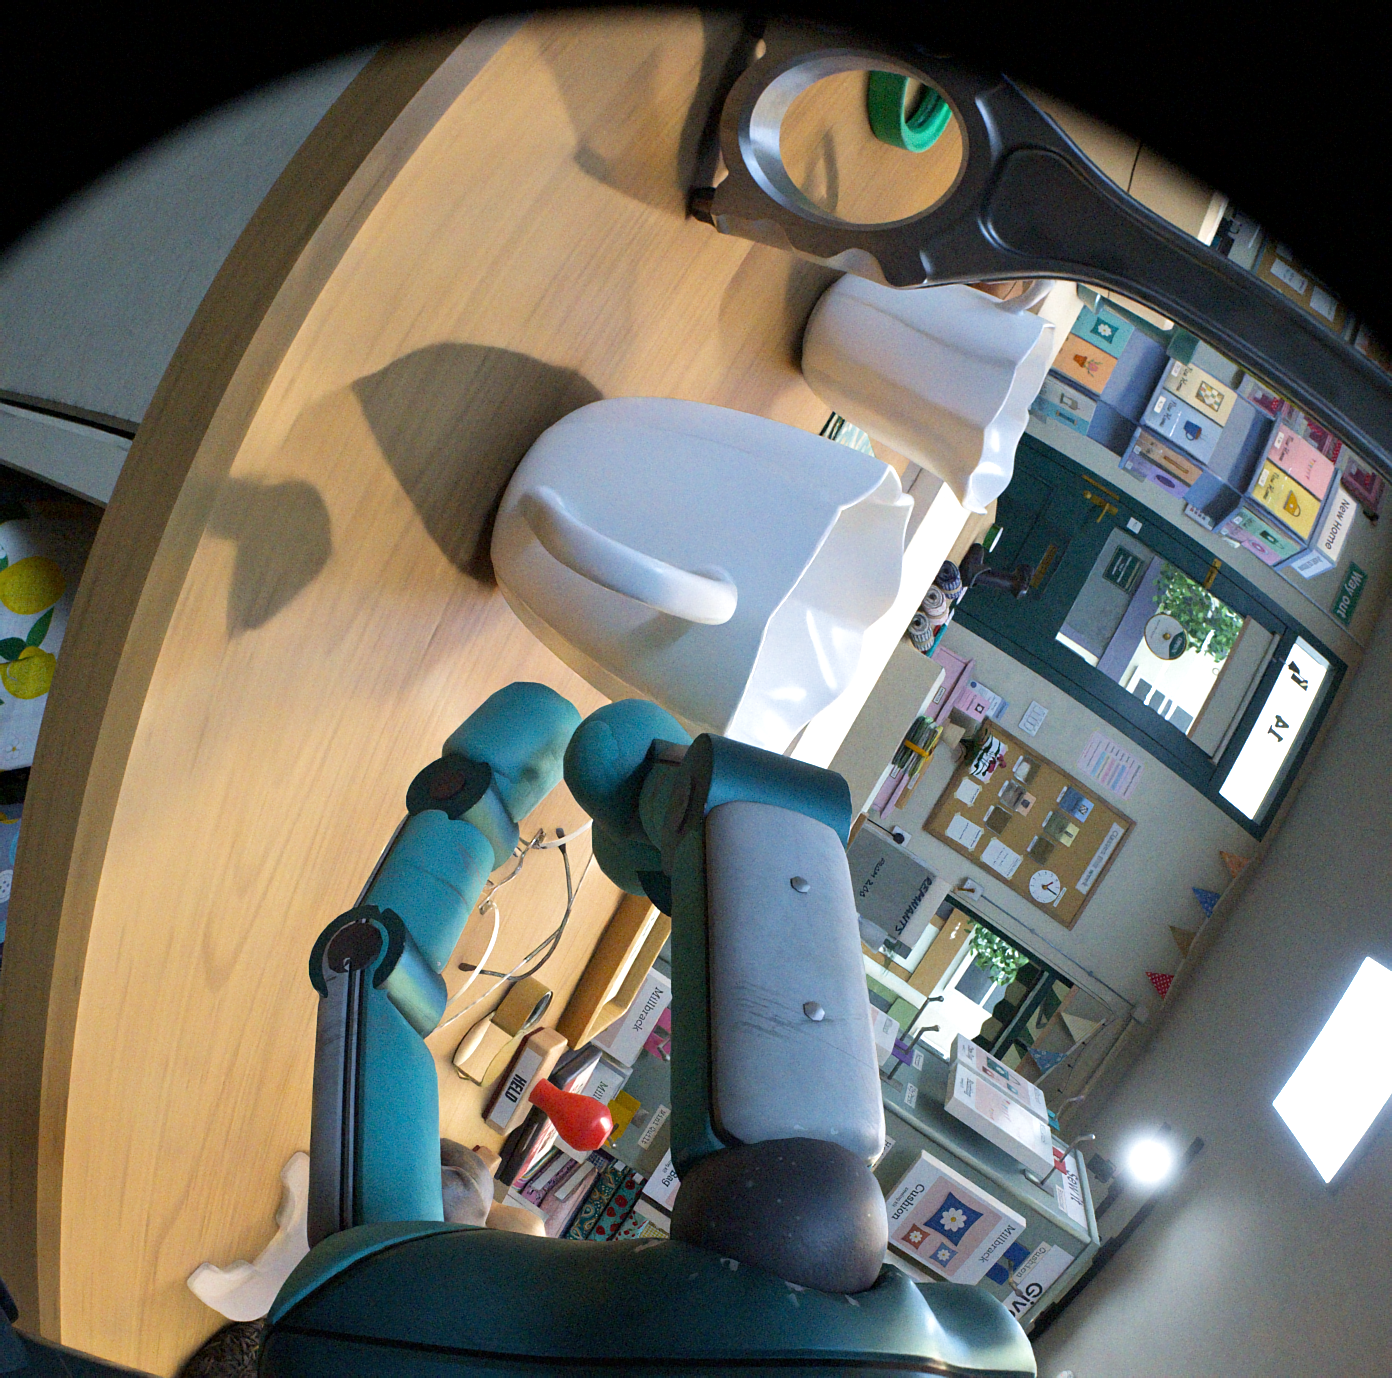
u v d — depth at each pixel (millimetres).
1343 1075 1949
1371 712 2675
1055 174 106
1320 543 1395
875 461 163
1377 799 2411
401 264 111
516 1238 86
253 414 112
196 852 172
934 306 217
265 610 148
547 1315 74
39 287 152
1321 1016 2290
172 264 136
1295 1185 1989
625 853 153
